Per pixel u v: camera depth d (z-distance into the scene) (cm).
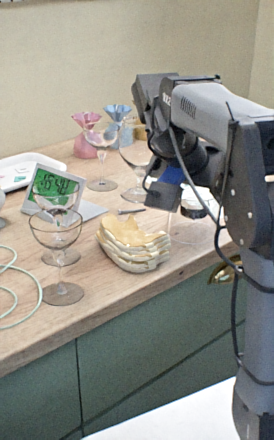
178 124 61.8
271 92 167.5
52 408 80.3
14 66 113.5
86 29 121.5
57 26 116.2
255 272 48.5
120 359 87.1
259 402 52.5
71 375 79.9
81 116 119.6
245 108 51.4
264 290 47.8
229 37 155.6
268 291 47.6
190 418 70.3
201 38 147.9
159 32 136.7
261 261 47.0
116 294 76.6
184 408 71.8
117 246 81.4
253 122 44.6
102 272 81.4
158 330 91.1
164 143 70.1
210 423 69.6
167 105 66.4
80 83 127.1
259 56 165.3
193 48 147.5
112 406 93.0
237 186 46.2
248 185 44.2
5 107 116.4
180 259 84.8
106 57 128.8
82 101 129.8
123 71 134.3
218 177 80.6
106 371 85.8
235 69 163.8
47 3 112.1
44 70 118.9
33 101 120.5
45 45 116.3
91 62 126.5
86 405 86.3
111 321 80.8
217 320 104.3
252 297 50.6
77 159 120.0
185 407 71.9
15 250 86.6
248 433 55.9
